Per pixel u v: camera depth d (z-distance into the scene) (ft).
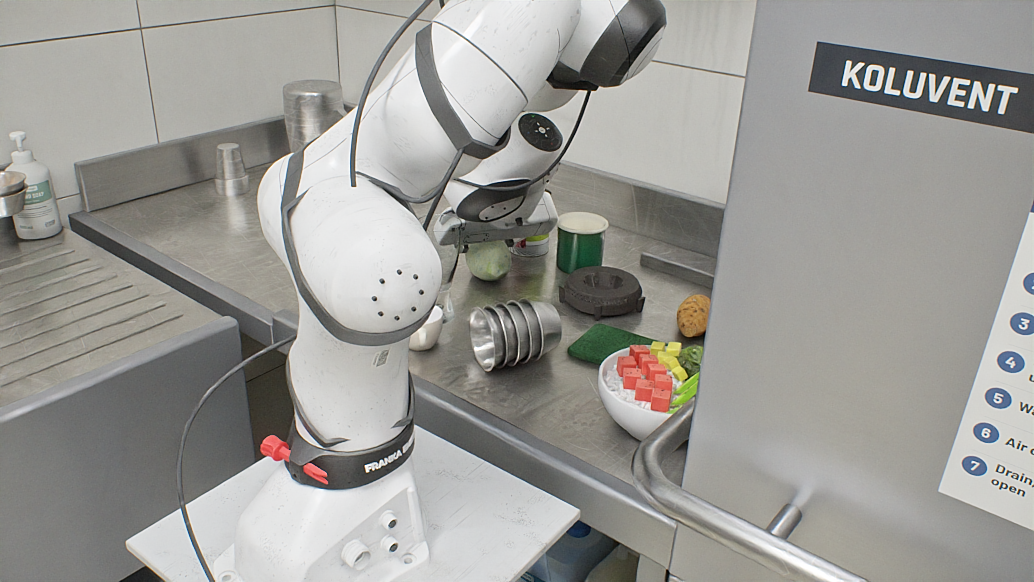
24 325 4.032
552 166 3.322
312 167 2.362
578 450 3.297
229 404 4.189
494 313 3.727
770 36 1.931
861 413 2.097
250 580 2.559
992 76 1.668
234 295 4.385
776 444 2.289
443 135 2.250
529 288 4.568
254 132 6.145
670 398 3.257
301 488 2.558
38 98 5.033
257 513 2.578
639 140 5.177
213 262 4.738
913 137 1.804
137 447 3.836
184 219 5.294
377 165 2.405
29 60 4.927
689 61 4.790
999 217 1.746
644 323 4.252
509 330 3.677
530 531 2.891
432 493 3.052
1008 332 1.808
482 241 4.442
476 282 4.614
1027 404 1.831
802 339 2.135
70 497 3.640
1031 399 1.822
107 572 3.913
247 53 6.068
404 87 2.251
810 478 2.255
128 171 5.472
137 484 3.898
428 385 3.549
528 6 2.244
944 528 2.053
